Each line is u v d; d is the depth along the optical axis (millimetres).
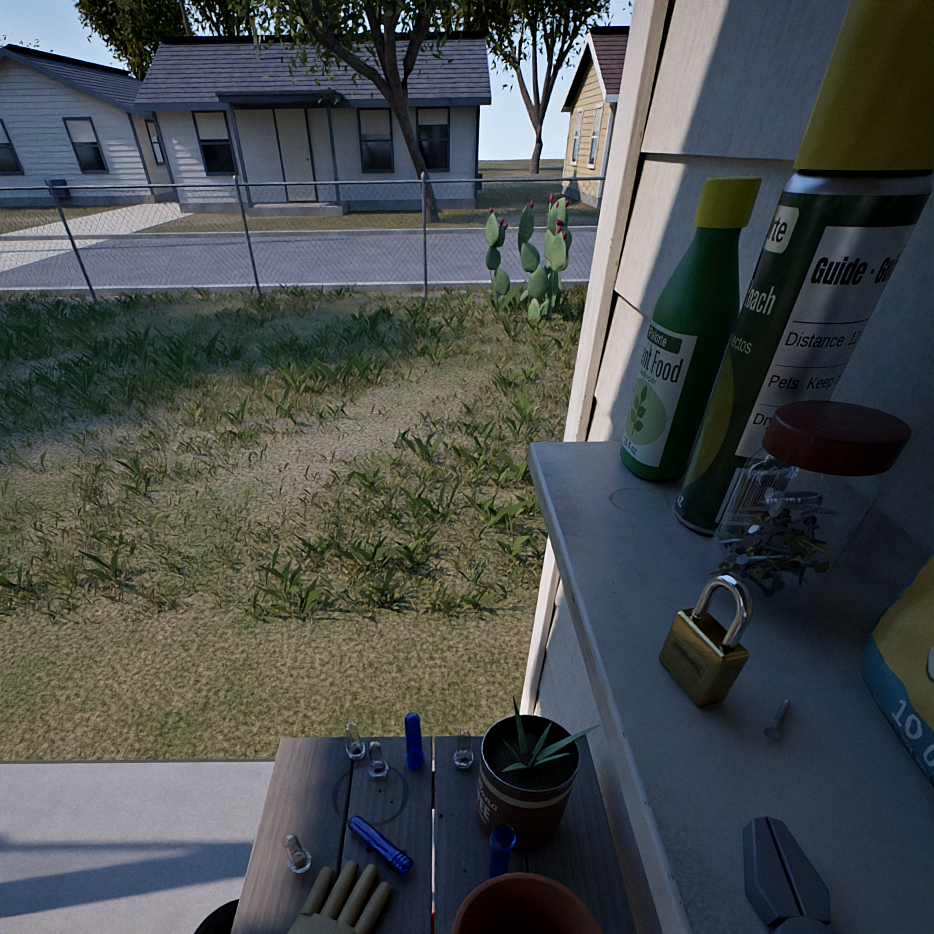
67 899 1556
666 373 381
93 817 1745
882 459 245
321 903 690
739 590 226
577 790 823
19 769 1884
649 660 286
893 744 245
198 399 4587
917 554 320
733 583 229
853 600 321
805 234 259
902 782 230
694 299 348
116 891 1571
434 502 3257
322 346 5846
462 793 821
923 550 316
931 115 223
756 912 193
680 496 382
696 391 381
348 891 715
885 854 207
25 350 5587
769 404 307
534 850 752
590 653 300
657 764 239
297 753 879
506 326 6211
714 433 337
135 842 1681
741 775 234
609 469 451
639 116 697
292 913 696
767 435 270
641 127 705
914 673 226
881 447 240
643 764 239
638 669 281
